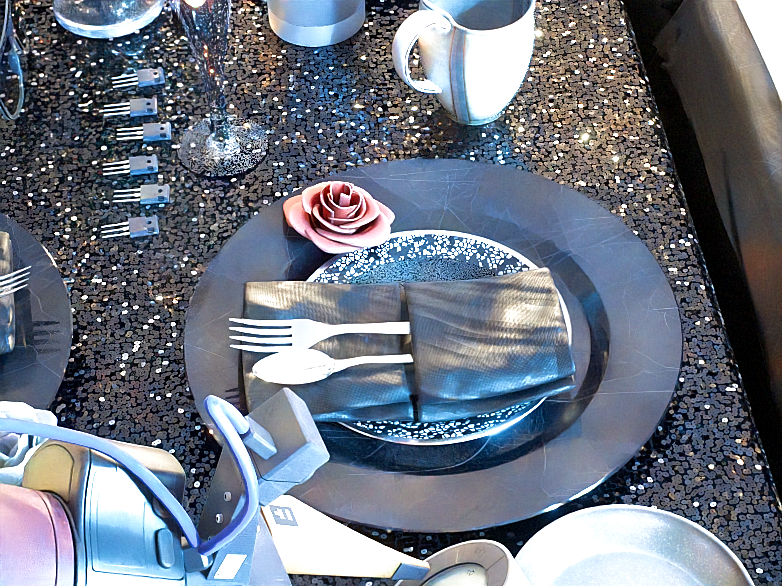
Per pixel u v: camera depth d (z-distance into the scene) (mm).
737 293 1152
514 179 1177
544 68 1294
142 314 1124
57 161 1234
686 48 1282
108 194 1208
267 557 746
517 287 1074
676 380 1041
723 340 1091
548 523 993
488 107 1224
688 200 1249
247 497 656
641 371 1052
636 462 1023
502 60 1183
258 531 757
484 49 1173
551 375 1020
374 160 1226
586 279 1116
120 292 1139
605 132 1239
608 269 1117
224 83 1293
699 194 1234
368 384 1020
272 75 1298
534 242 1146
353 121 1258
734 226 1155
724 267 1176
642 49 1380
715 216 1203
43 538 647
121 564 664
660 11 1360
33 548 642
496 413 1032
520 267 1117
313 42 1318
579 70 1291
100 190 1211
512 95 1228
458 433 1019
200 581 698
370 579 968
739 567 938
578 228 1144
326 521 807
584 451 1008
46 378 1059
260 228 1150
